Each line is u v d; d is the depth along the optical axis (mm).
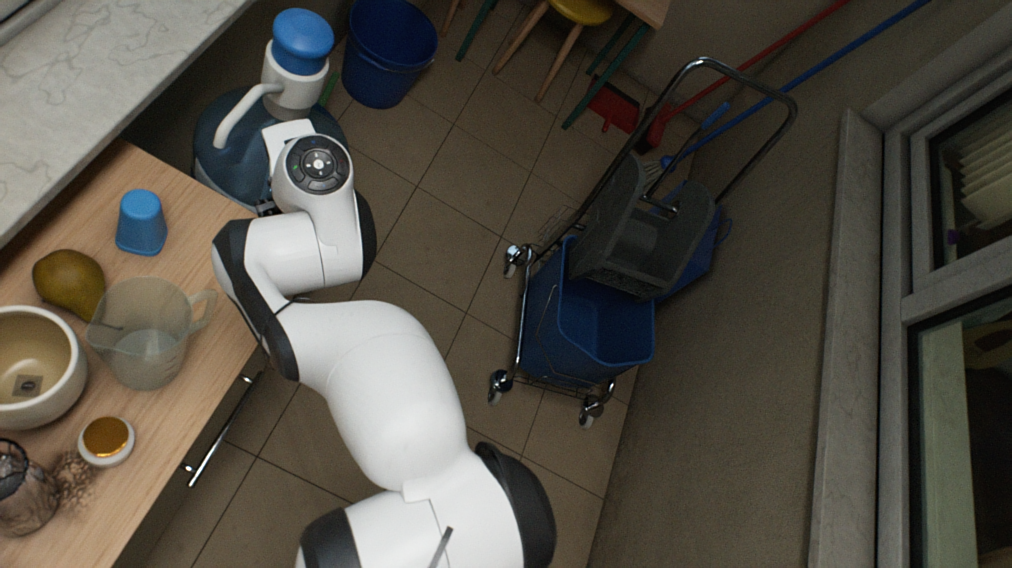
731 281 2075
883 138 1964
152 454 906
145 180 1060
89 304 913
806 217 1885
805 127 2175
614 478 2079
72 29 954
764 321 1799
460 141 2438
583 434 2138
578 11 2317
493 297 2213
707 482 1651
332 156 750
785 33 2645
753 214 2179
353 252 786
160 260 1018
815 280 1692
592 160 2692
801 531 1305
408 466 532
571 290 2176
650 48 2888
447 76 2548
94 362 923
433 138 2390
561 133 2682
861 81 2010
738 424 1663
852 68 2102
